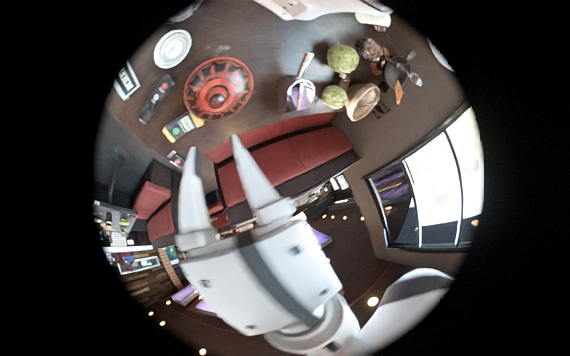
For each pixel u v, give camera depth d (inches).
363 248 55.10
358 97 10.69
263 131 31.09
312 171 33.52
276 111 14.27
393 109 12.99
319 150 34.96
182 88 3.03
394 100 10.72
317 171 33.66
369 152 31.45
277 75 8.08
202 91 3.57
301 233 2.01
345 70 6.27
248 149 35.77
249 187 2.52
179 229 22.19
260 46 3.46
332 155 35.09
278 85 9.35
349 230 103.09
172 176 29.30
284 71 7.74
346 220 138.27
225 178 29.04
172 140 6.21
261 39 2.58
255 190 2.53
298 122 34.61
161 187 19.45
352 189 50.64
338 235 109.46
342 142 37.82
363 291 16.10
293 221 2.27
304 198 133.54
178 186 33.31
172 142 6.92
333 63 5.84
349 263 49.34
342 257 62.64
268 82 8.70
